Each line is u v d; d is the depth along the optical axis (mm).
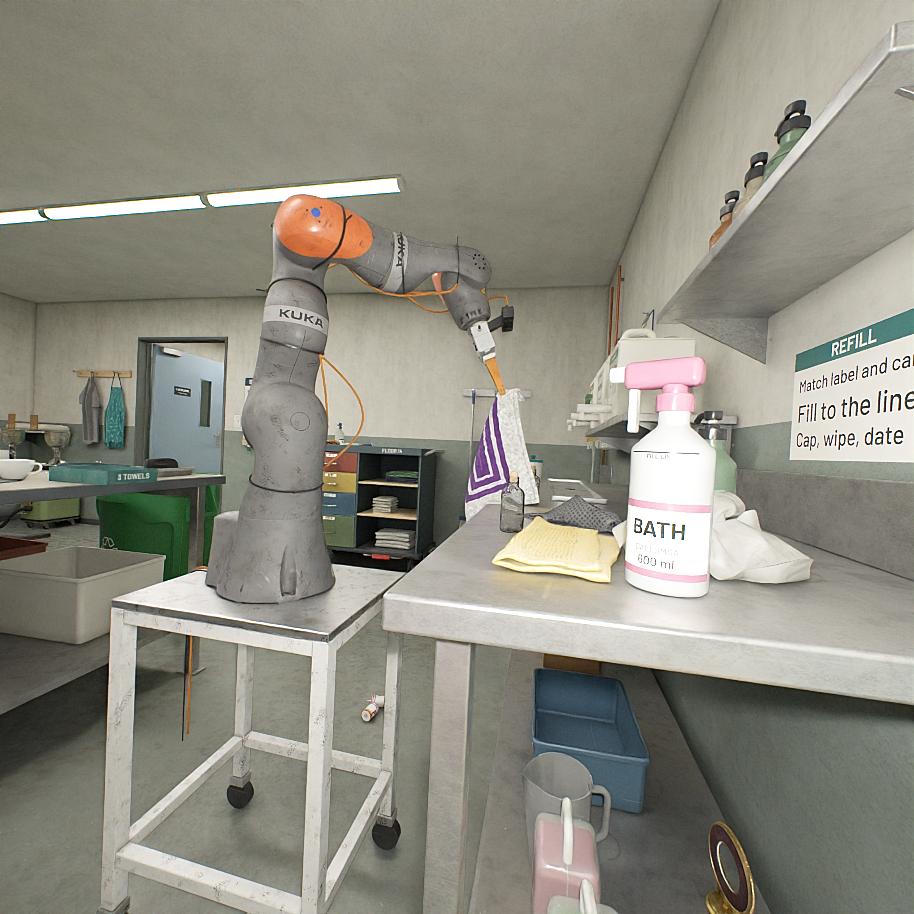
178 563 2286
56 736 1379
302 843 1051
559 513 837
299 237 848
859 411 623
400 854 1035
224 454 4239
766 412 896
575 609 360
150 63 1609
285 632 714
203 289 4034
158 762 1290
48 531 4167
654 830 884
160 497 2209
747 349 903
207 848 1027
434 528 3800
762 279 713
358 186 2240
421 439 3821
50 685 1265
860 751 594
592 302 3514
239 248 3131
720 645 321
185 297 4290
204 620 751
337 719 1531
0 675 1283
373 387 3912
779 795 780
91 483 1308
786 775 762
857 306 645
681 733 1202
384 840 1044
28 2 1401
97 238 3080
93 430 4460
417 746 1413
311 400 869
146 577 1729
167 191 2446
